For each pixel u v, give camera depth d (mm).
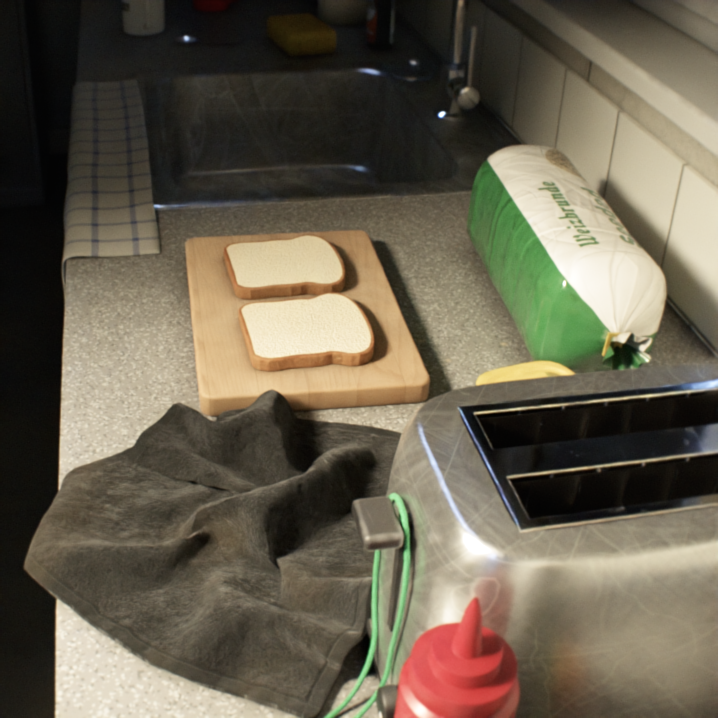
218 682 633
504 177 1047
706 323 985
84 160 1335
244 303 997
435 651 442
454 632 451
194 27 1899
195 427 820
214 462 808
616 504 550
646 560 481
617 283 872
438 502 516
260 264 1038
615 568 479
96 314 1017
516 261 971
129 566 704
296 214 1218
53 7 3431
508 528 492
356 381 889
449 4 1681
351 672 648
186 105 1670
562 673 509
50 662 1756
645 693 531
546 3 1261
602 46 1115
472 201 1112
